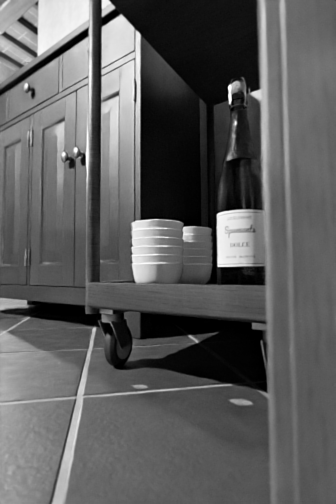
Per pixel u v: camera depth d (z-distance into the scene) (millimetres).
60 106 1154
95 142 619
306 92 127
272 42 156
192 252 709
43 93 1225
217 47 853
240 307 420
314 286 122
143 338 894
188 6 719
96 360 679
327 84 123
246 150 506
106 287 571
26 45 4442
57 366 637
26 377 571
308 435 121
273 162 153
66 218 1101
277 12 155
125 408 440
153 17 749
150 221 599
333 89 121
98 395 491
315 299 122
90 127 621
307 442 121
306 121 127
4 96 1412
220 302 437
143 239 602
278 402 147
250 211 483
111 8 984
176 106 1106
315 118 125
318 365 120
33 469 305
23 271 1252
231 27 783
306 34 128
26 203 1261
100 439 358
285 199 149
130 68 949
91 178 614
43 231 1194
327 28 123
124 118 954
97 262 610
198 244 711
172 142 1072
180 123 1127
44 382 545
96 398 475
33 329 1052
